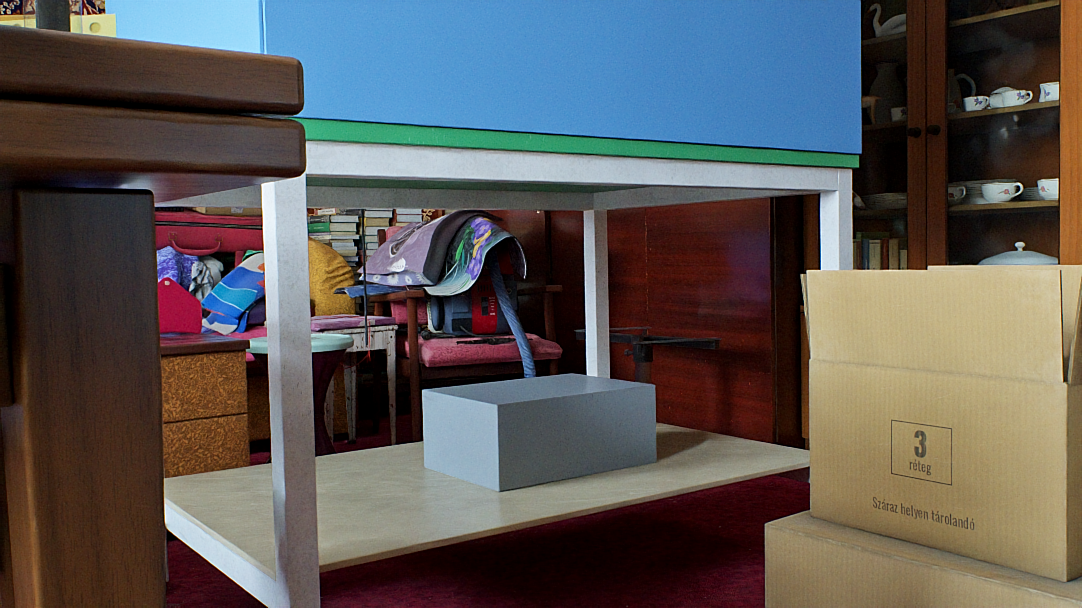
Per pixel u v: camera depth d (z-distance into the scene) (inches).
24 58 13.40
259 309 136.67
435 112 57.01
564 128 62.42
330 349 109.62
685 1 68.16
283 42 51.64
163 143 14.56
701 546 89.35
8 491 16.73
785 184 75.59
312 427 53.83
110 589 16.11
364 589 79.76
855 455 53.17
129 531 16.26
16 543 16.45
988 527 47.13
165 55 14.54
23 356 15.22
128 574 16.28
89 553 15.89
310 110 52.60
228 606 76.53
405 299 144.44
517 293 145.77
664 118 67.33
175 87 14.64
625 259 140.31
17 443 15.78
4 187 16.63
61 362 15.52
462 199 95.36
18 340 15.25
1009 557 46.37
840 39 77.94
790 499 105.44
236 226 146.68
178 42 62.72
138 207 16.18
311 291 143.31
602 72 64.08
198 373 95.48
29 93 13.54
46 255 15.35
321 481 77.46
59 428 15.54
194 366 95.22
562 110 62.29
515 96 60.20
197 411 95.51
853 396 53.16
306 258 53.36
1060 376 44.01
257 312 136.33
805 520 55.54
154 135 14.47
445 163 58.20
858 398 52.89
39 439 15.37
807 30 75.62
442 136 57.59
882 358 51.60
